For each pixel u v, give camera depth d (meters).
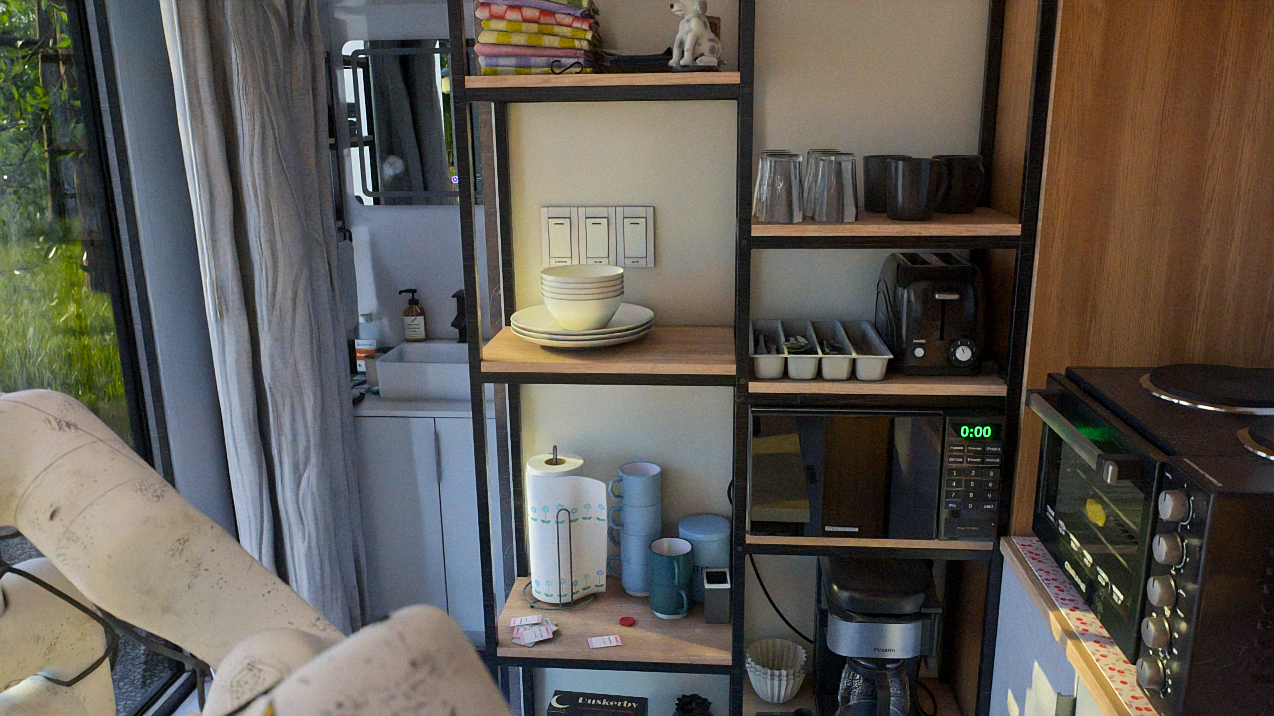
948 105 1.739
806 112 1.764
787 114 1.768
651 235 1.839
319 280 2.486
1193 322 1.482
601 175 1.827
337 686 0.261
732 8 1.730
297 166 2.373
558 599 1.893
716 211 1.825
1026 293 1.513
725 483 1.964
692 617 1.859
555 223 1.844
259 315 2.354
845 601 1.685
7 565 0.786
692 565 1.847
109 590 0.613
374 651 0.269
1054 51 1.413
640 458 1.967
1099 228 1.458
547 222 1.850
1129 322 1.490
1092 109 1.416
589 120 1.802
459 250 3.082
